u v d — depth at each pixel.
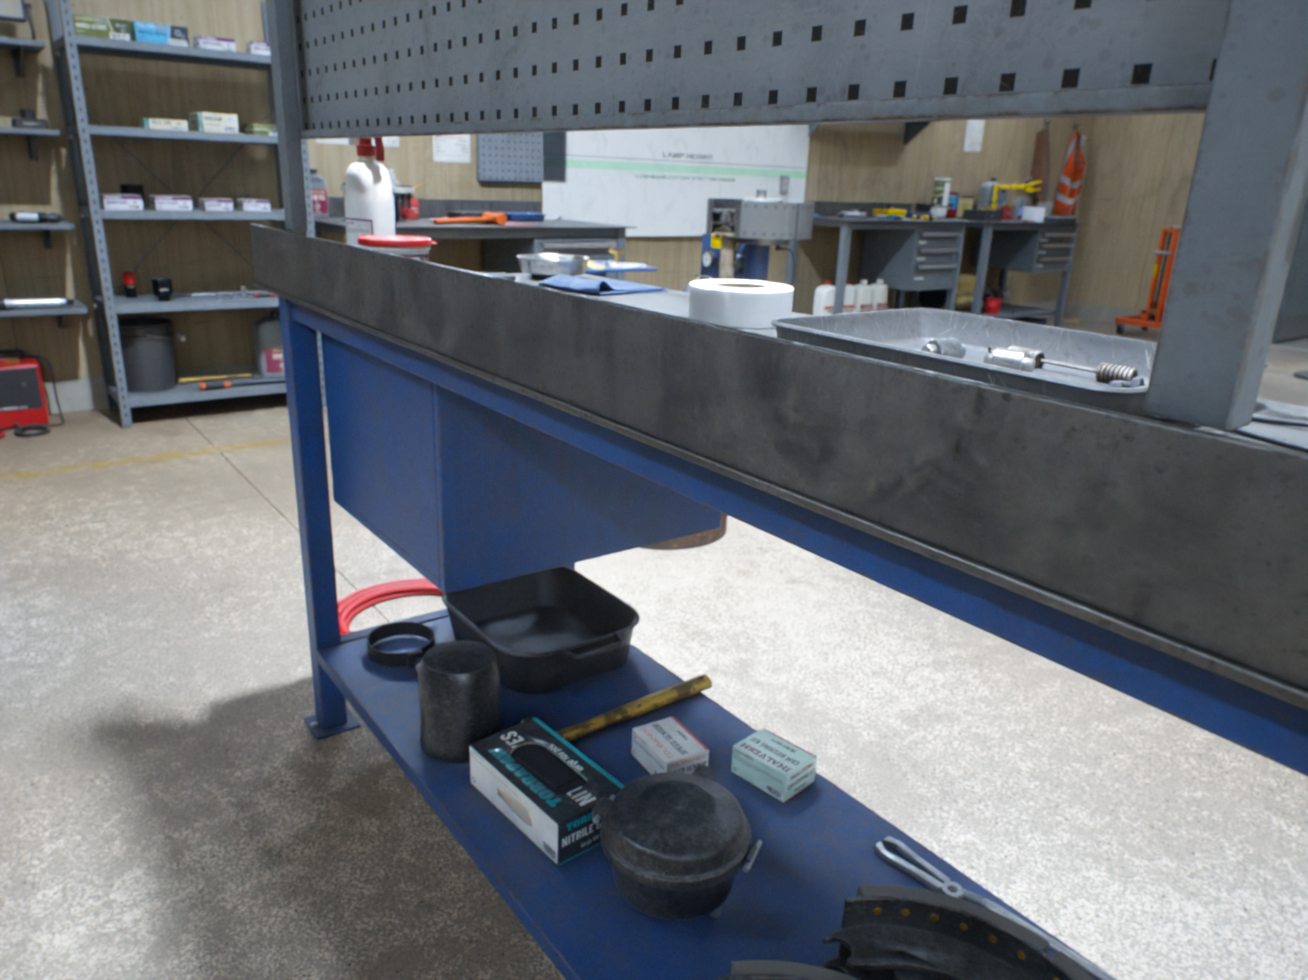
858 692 2.135
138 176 4.131
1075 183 8.280
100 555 2.711
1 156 3.825
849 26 0.602
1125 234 8.325
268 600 2.472
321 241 1.344
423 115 1.124
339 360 1.610
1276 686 0.410
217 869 1.525
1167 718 2.078
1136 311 8.359
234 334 4.552
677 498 1.625
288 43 1.399
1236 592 0.421
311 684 2.080
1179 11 0.447
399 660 1.786
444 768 1.493
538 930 1.184
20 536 2.824
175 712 1.954
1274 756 0.451
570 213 5.426
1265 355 0.423
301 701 2.012
